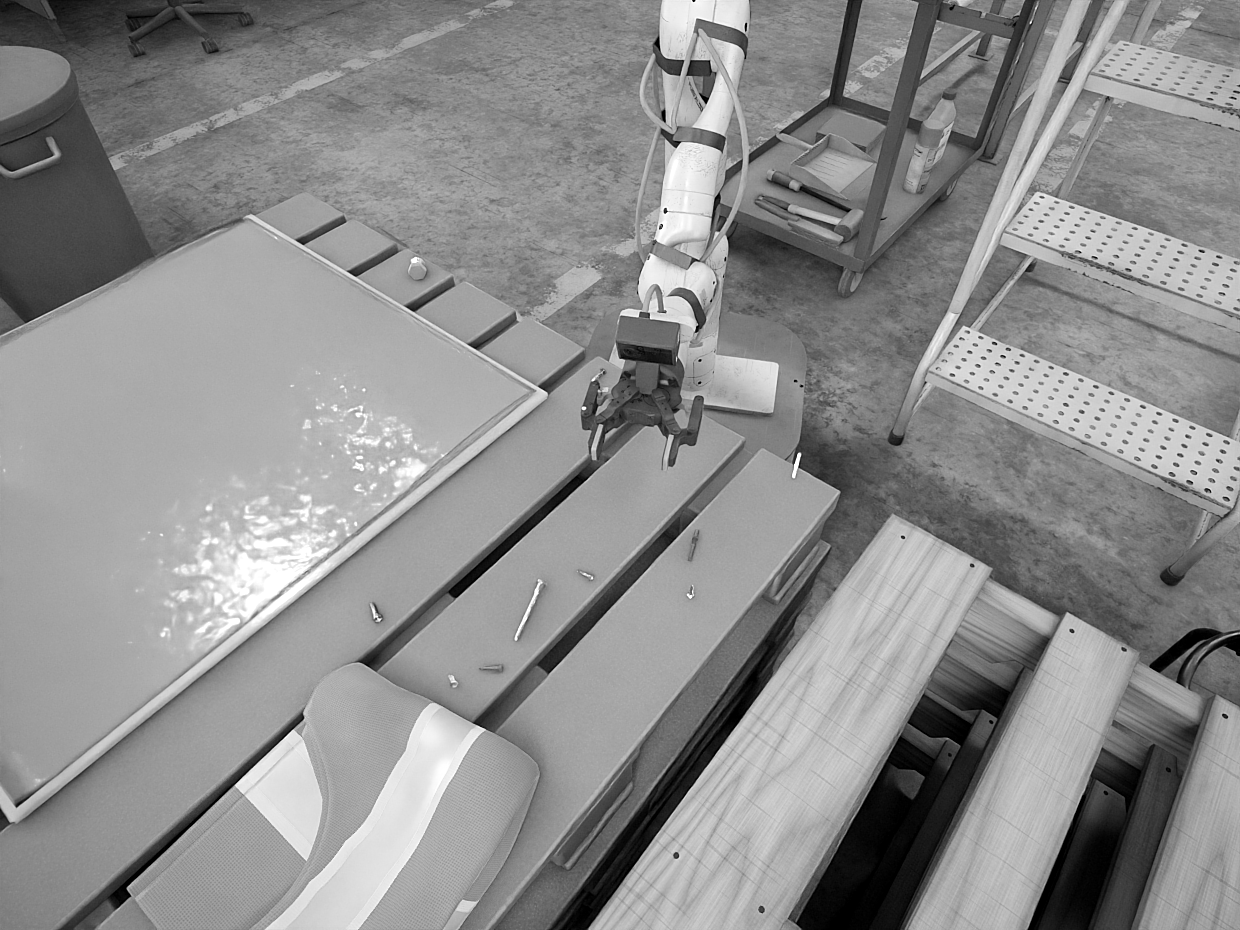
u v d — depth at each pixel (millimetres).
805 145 2358
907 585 929
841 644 878
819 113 2609
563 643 1032
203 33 3227
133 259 2083
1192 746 818
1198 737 816
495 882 718
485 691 839
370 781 757
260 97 3011
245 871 714
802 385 1540
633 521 989
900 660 865
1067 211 1586
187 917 687
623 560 950
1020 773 785
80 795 767
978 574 939
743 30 907
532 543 966
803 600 1215
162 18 3274
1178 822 755
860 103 2593
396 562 947
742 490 1023
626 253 2341
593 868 855
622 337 807
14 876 720
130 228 2062
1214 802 767
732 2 894
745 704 1388
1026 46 2432
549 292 2214
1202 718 836
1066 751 799
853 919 1070
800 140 2487
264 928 673
